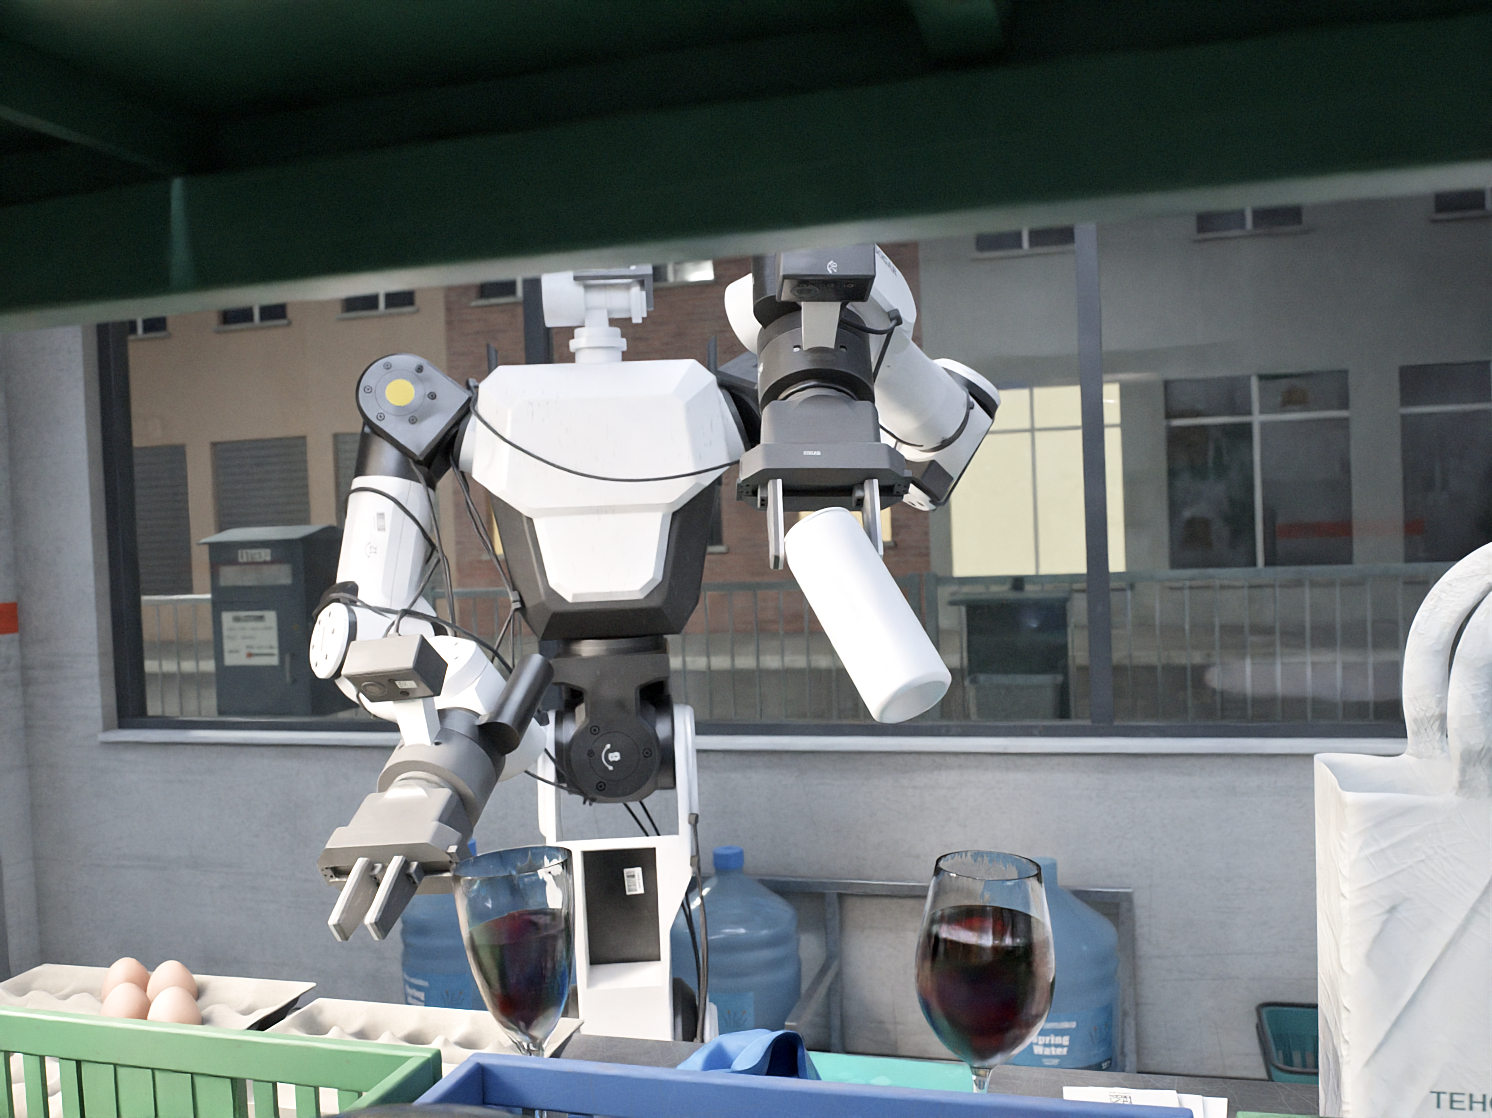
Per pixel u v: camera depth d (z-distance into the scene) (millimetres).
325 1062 761
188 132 380
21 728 3230
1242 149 299
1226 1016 2475
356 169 362
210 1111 788
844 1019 2683
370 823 1000
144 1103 800
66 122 334
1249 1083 942
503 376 1374
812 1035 2704
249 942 3078
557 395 1353
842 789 2664
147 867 3151
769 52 344
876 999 2663
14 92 318
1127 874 2516
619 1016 1413
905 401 1115
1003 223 332
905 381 1099
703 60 349
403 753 1039
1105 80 306
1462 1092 689
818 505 950
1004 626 4354
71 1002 1126
